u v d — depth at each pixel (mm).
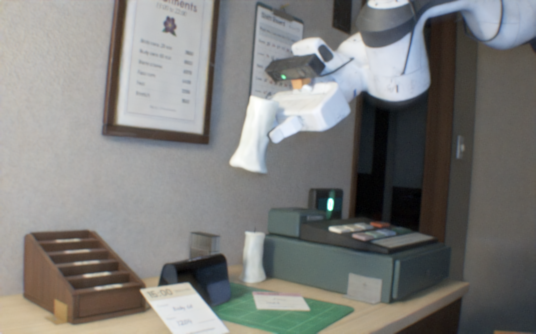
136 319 855
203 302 873
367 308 1034
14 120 903
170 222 1214
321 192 1415
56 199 980
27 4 904
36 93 935
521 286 2740
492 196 2876
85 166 1029
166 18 1156
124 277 904
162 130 1164
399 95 846
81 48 1005
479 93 2948
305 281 1204
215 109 1312
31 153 934
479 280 2892
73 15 984
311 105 788
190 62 1221
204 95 1262
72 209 1009
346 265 1140
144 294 822
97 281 859
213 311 934
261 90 1440
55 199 978
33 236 902
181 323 799
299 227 1248
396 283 1071
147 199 1158
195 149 1265
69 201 1003
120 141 1093
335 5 1716
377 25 779
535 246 2709
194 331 796
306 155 1632
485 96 2925
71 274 856
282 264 1246
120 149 1094
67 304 794
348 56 876
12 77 894
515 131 2811
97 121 1046
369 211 5044
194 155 1264
